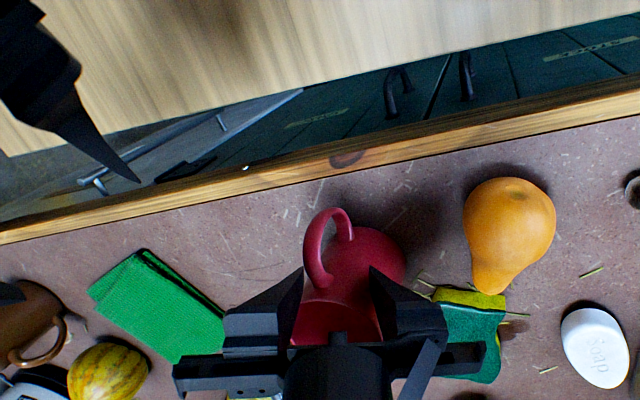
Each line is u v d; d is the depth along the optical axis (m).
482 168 0.296
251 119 0.815
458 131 0.284
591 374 0.362
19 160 1.606
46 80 0.133
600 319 0.329
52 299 0.501
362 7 0.256
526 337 0.389
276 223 0.365
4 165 1.642
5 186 1.715
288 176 0.333
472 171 0.299
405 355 0.220
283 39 0.277
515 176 0.295
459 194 0.312
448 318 0.356
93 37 0.303
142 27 0.291
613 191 0.287
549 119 0.267
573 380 0.412
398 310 0.215
